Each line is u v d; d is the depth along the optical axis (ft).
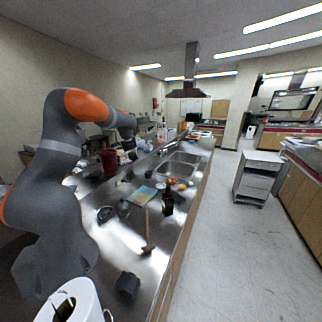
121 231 2.641
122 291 1.702
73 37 8.667
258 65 12.516
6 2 6.411
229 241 5.596
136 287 1.709
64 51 9.634
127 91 15.761
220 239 5.673
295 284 4.454
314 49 11.345
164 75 18.980
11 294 1.882
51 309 1.153
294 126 14.096
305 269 4.839
